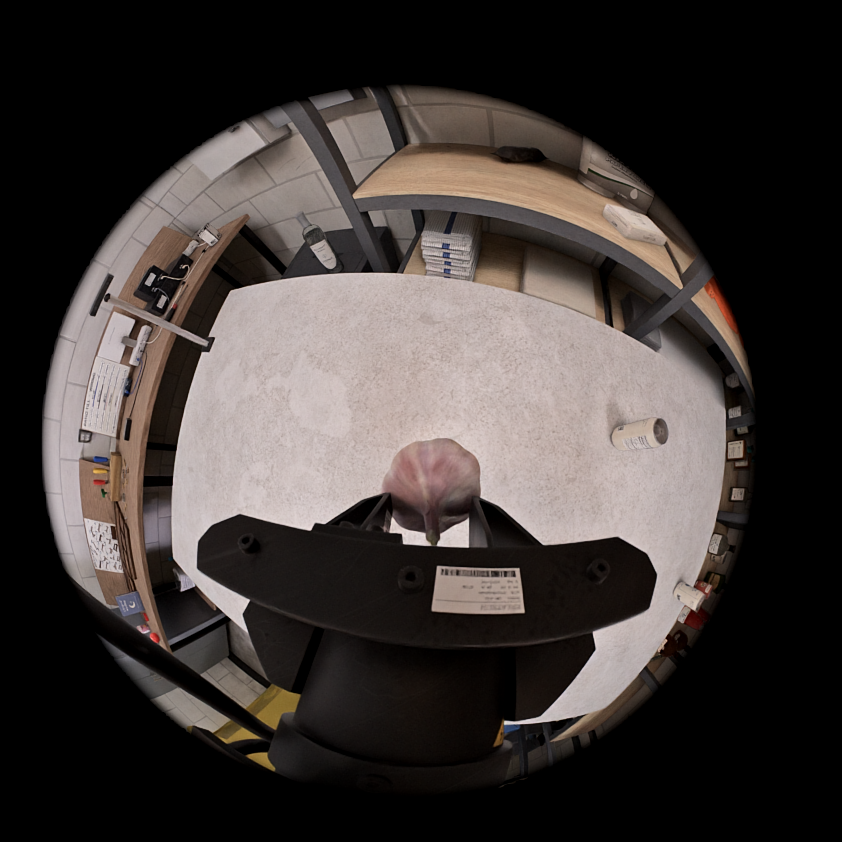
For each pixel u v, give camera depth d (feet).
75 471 1.328
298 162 1.303
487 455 1.353
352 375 1.586
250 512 1.705
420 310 1.521
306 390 1.661
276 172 1.413
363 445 1.525
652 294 1.477
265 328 1.847
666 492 0.989
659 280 0.626
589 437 1.207
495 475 1.333
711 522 0.723
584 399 1.231
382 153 1.234
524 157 0.699
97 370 1.587
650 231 0.427
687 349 1.321
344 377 1.598
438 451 0.381
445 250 1.693
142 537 1.935
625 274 1.560
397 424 1.487
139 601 1.957
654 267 0.575
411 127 0.808
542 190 0.742
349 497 1.517
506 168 0.807
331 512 1.537
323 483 1.567
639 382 1.116
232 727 1.309
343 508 1.521
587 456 1.202
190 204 1.464
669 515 0.956
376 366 1.553
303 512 1.586
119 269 1.151
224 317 2.065
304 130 0.393
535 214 0.817
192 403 2.049
